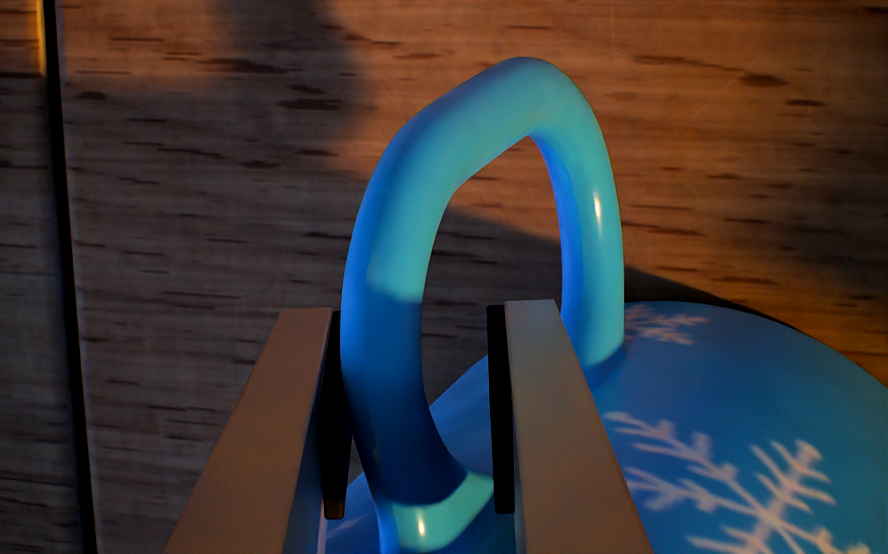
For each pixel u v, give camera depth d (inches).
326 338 9.69
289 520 7.45
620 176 12.76
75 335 14.43
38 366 14.41
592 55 12.62
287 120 13.35
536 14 12.67
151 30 13.49
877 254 12.38
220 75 13.42
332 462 9.05
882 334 12.50
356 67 13.12
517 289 13.16
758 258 12.62
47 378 14.41
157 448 14.27
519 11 12.70
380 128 13.17
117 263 14.01
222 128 13.51
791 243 12.53
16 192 14.11
